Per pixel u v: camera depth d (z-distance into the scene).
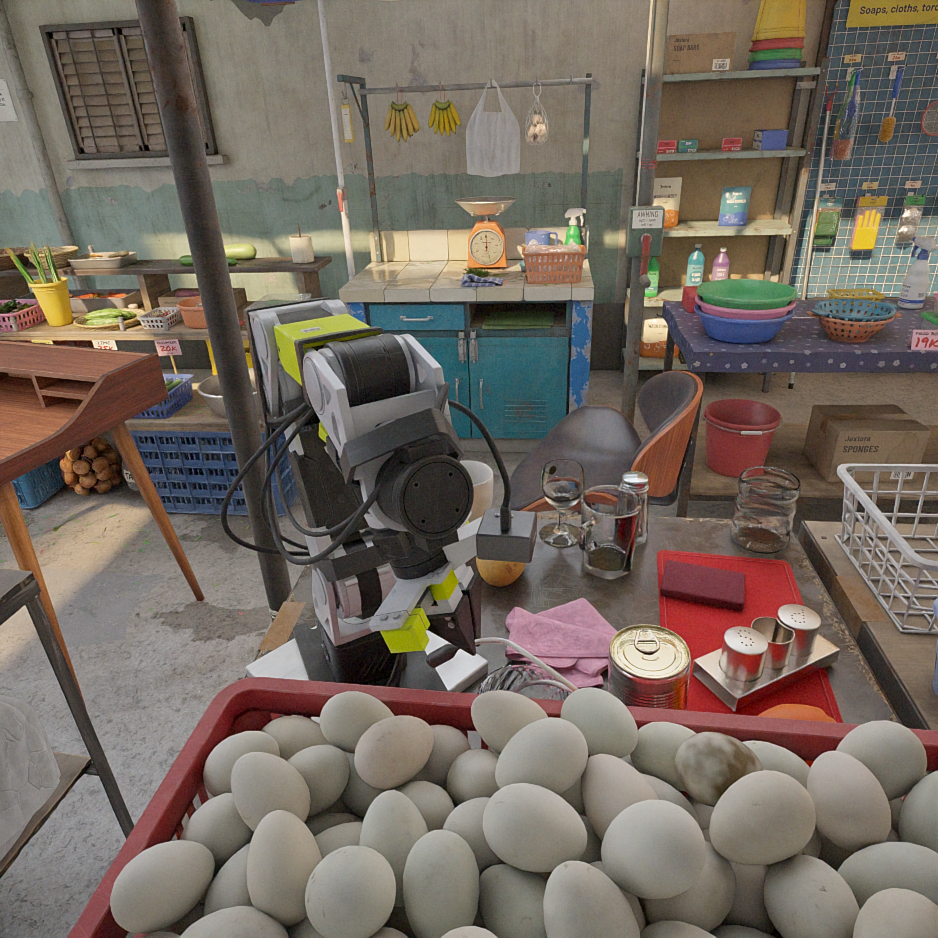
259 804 0.433
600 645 0.768
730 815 0.387
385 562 0.663
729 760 0.421
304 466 0.652
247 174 3.927
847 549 0.937
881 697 0.711
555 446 2.196
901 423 2.366
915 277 2.431
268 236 4.079
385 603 0.513
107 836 1.576
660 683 0.598
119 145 3.896
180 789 0.476
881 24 3.221
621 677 0.615
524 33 3.450
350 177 3.869
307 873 0.391
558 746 0.422
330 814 0.484
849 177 3.540
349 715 0.497
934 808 0.412
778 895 0.368
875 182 3.533
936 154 3.445
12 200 4.156
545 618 0.814
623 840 0.361
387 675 0.726
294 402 0.639
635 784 0.415
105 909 0.401
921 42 3.241
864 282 3.773
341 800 0.511
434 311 2.962
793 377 3.813
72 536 2.742
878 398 3.676
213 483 3.066
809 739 0.494
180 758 0.495
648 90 1.913
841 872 0.390
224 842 0.445
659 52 1.863
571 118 3.604
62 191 4.096
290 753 0.516
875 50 3.277
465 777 0.458
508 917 0.369
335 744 0.500
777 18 3.075
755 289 2.321
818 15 3.279
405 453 0.444
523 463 2.152
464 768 0.463
